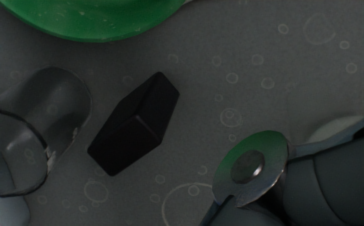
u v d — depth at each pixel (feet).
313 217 0.209
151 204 1.004
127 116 0.698
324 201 0.203
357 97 0.818
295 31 0.781
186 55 0.832
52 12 0.629
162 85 0.817
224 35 0.804
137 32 0.585
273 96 0.842
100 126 0.931
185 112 0.886
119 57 0.854
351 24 0.762
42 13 0.616
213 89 0.855
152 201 1.000
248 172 0.227
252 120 0.872
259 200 0.212
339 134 0.214
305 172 0.206
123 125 0.689
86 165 0.982
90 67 0.873
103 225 1.054
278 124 0.867
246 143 0.249
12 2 0.597
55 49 0.867
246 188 0.223
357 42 0.774
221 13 0.787
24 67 0.896
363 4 0.744
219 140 0.903
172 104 0.805
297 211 0.211
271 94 0.841
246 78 0.834
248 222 0.214
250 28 0.791
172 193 0.981
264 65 0.818
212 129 0.894
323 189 0.201
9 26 0.860
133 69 0.861
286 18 0.774
